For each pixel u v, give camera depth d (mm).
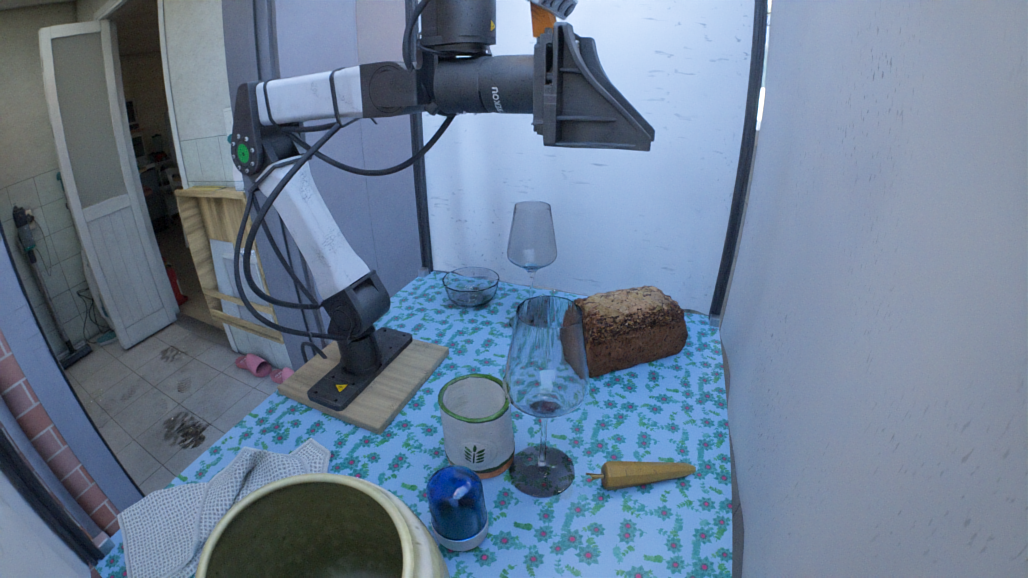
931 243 166
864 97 251
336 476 272
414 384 598
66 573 174
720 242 740
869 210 249
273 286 1484
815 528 230
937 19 144
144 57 3668
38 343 556
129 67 3519
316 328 1492
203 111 1414
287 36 1018
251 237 362
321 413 553
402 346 670
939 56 149
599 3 629
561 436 531
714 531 391
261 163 476
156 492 365
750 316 565
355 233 1433
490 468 458
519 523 414
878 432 188
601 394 605
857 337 246
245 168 480
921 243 176
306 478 268
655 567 360
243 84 423
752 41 563
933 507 123
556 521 416
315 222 518
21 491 214
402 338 688
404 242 1606
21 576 109
